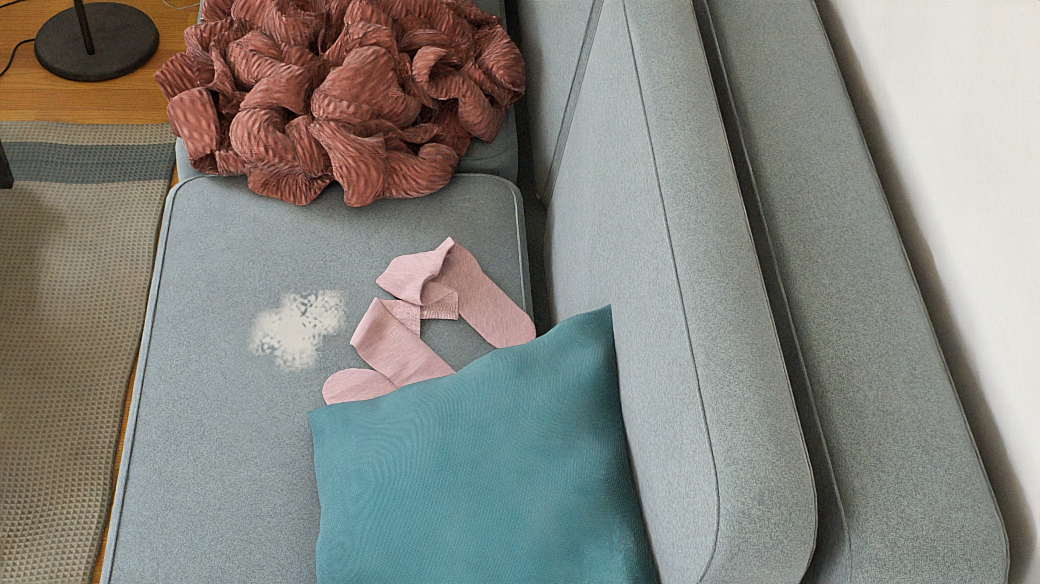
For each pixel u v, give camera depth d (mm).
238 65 1845
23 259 2240
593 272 1475
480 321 1646
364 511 1311
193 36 1899
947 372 1208
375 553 1277
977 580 1073
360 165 1730
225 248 1705
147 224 2308
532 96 2005
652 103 1372
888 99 1435
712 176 1292
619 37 1503
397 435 1350
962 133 1243
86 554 1860
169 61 1880
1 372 2073
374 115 1783
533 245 1943
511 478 1261
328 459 1419
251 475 1466
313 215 1758
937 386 1182
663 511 1181
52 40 2618
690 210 1258
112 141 2450
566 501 1227
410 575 1252
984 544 1075
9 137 2441
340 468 1379
